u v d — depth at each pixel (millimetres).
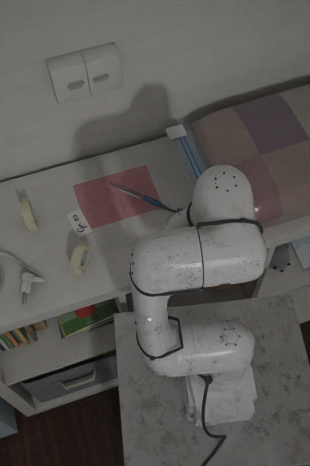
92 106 1128
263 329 1076
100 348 1396
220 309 1100
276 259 1392
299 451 960
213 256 639
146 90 1140
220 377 843
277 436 974
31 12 894
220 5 1011
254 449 964
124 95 1131
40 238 1139
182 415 997
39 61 985
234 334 781
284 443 968
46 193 1196
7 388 1383
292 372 1031
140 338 745
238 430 981
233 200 665
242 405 931
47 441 1652
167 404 1008
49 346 1403
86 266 1102
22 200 1188
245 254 640
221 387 896
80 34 963
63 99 1030
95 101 1119
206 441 973
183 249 640
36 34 933
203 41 1074
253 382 950
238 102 1276
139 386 1026
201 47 1087
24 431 1668
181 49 1073
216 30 1061
